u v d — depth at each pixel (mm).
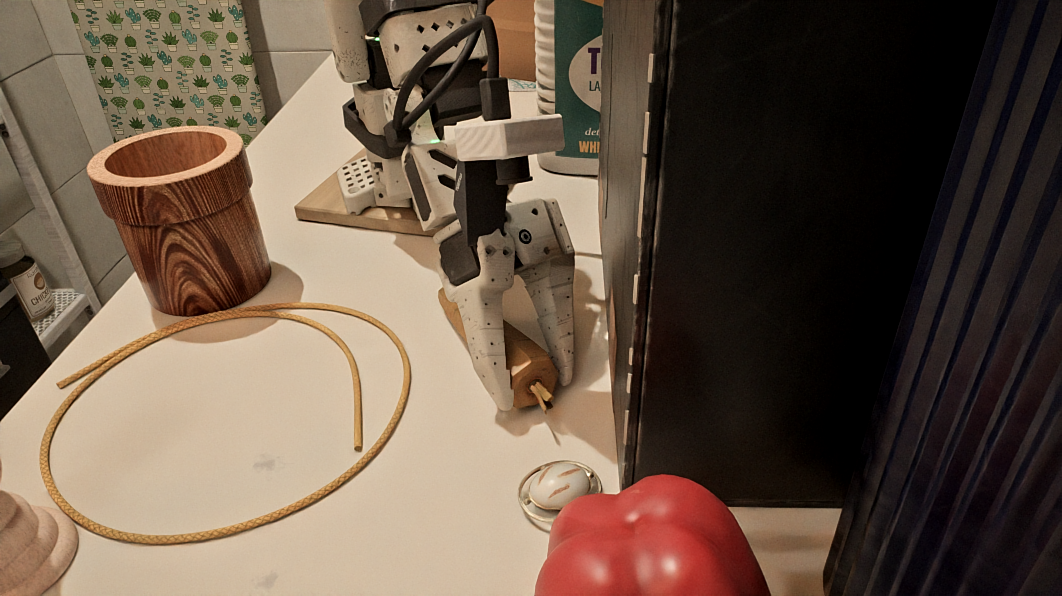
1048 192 152
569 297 394
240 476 350
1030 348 154
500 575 302
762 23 205
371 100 455
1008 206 161
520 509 330
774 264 252
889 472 225
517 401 373
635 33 262
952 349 192
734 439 302
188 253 433
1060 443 148
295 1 1505
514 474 347
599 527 238
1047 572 152
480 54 380
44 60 1562
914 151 226
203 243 434
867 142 225
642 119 237
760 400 289
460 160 327
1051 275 151
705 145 227
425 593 296
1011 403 161
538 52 570
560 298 390
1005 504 164
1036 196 155
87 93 1636
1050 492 153
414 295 473
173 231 423
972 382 182
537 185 602
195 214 419
